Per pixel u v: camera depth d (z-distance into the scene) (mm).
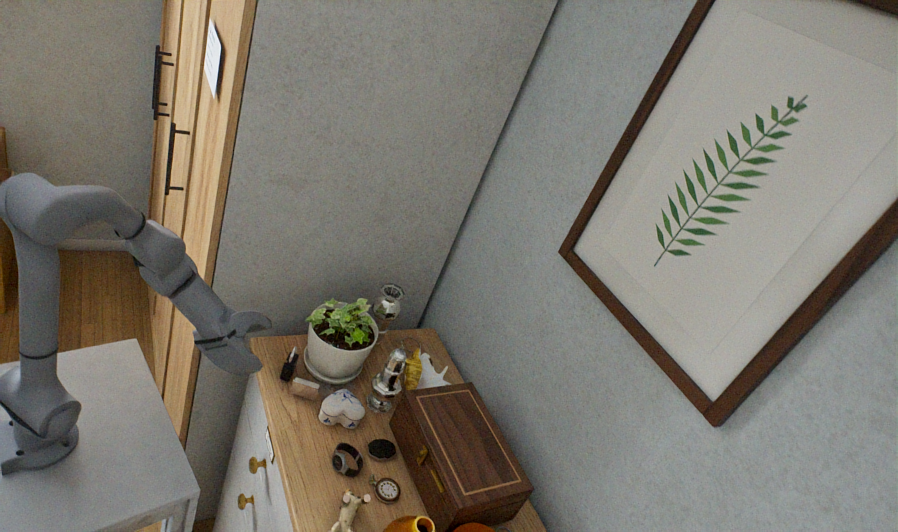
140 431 1034
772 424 797
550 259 1179
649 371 969
